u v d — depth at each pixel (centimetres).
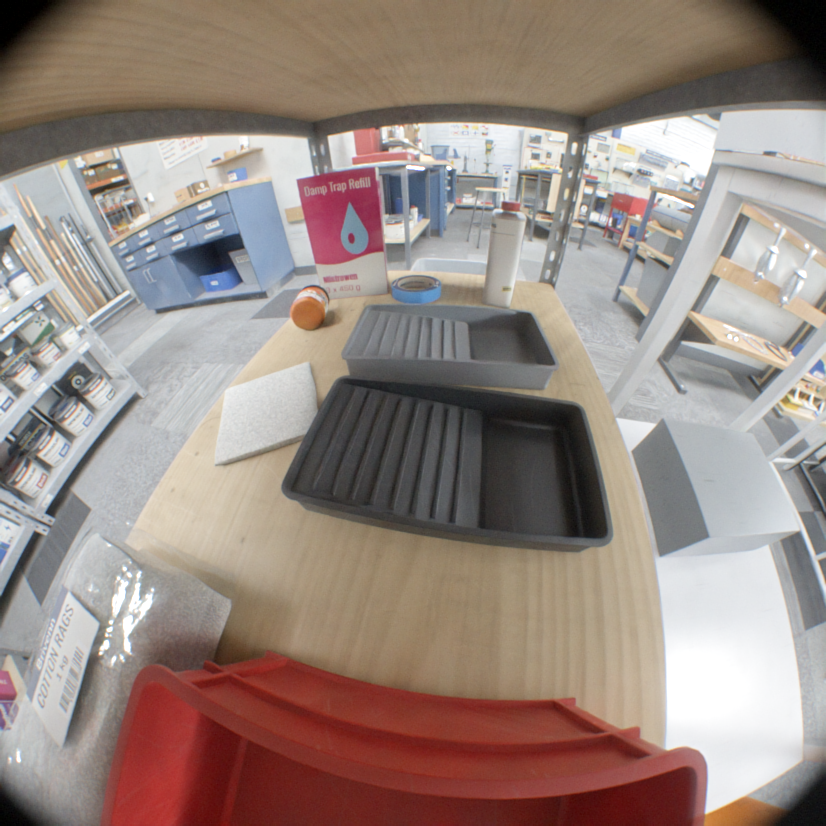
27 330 61.5
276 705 8.5
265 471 27.2
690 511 33.4
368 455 24.5
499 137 380.0
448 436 26.7
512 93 24.1
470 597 18.6
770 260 46.6
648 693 11.0
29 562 49.9
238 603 18.2
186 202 117.7
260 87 16.9
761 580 28.0
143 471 84.3
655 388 101.7
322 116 34.4
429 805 8.2
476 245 253.9
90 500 73.8
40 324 68.0
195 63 8.5
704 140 218.4
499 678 14.3
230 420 30.7
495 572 19.8
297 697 10.0
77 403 80.9
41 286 50.6
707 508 30.8
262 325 154.2
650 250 113.6
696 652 24.9
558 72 14.9
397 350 35.3
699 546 31.5
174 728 6.4
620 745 5.5
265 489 25.7
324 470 23.2
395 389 29.6
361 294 54.1
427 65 17.4
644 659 12.9
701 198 61.5
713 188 18.9
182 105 14.1
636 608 15.8
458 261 93.6
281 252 184.0
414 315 42.0
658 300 106.0
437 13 8.2
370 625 17.6
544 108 28.2
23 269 42.2
